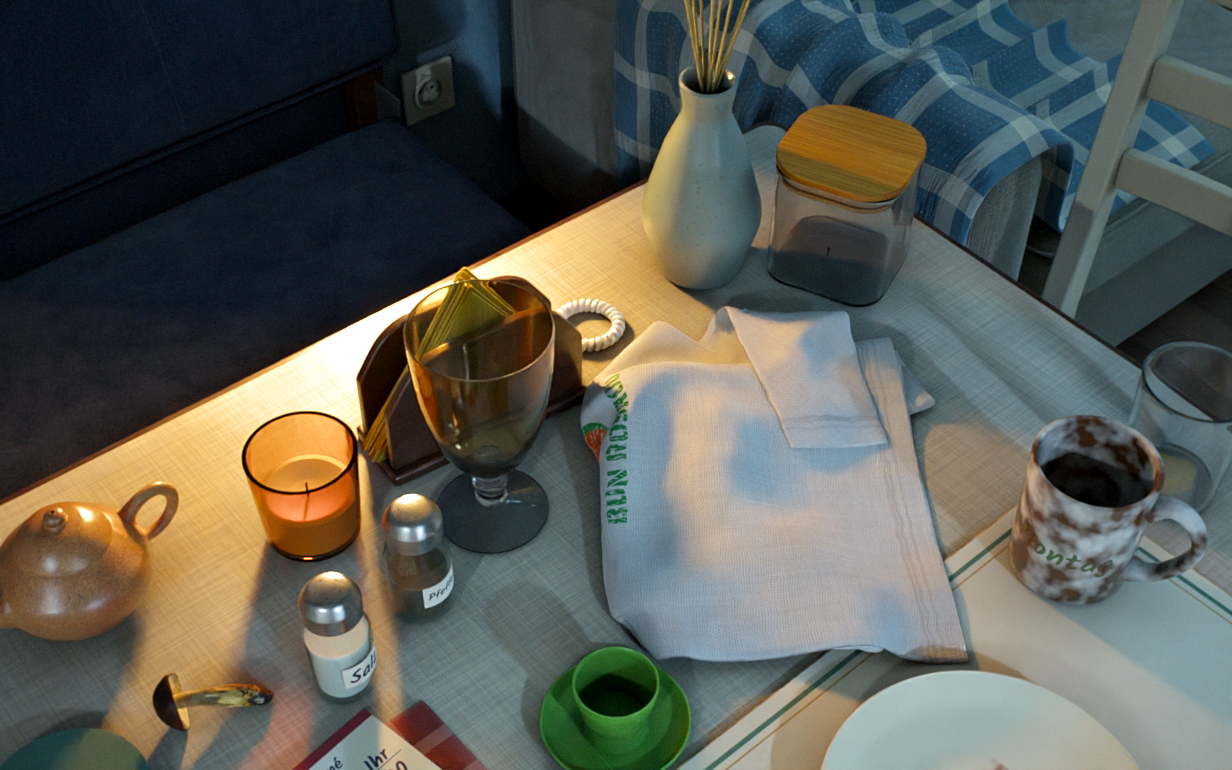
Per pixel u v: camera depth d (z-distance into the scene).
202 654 0.995
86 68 1.676
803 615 0.998
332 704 0.971
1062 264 1.585
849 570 1.022
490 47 2.224
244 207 1.790
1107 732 0.935
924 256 1.271
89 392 1.593
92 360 1.626
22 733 0.954
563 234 1.285
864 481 1.098
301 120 2.026
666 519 1.055
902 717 0.950
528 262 1.260
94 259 1.731
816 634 0.990
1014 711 0.954
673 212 1.180
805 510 1.071
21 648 0.997
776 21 1.755
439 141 2.261
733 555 1.026
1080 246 1.562
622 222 1.296
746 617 1.001
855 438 1.120
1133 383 1.173
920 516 1.078
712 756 0.944
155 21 1.699
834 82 1.708
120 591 0.974
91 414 1.571
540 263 1.259
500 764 0.943
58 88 1.666
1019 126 1.629
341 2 1.835
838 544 1.044
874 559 1.045
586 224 1.294
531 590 1.033
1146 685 0.983
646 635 0.989
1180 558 0.994
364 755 0.937
